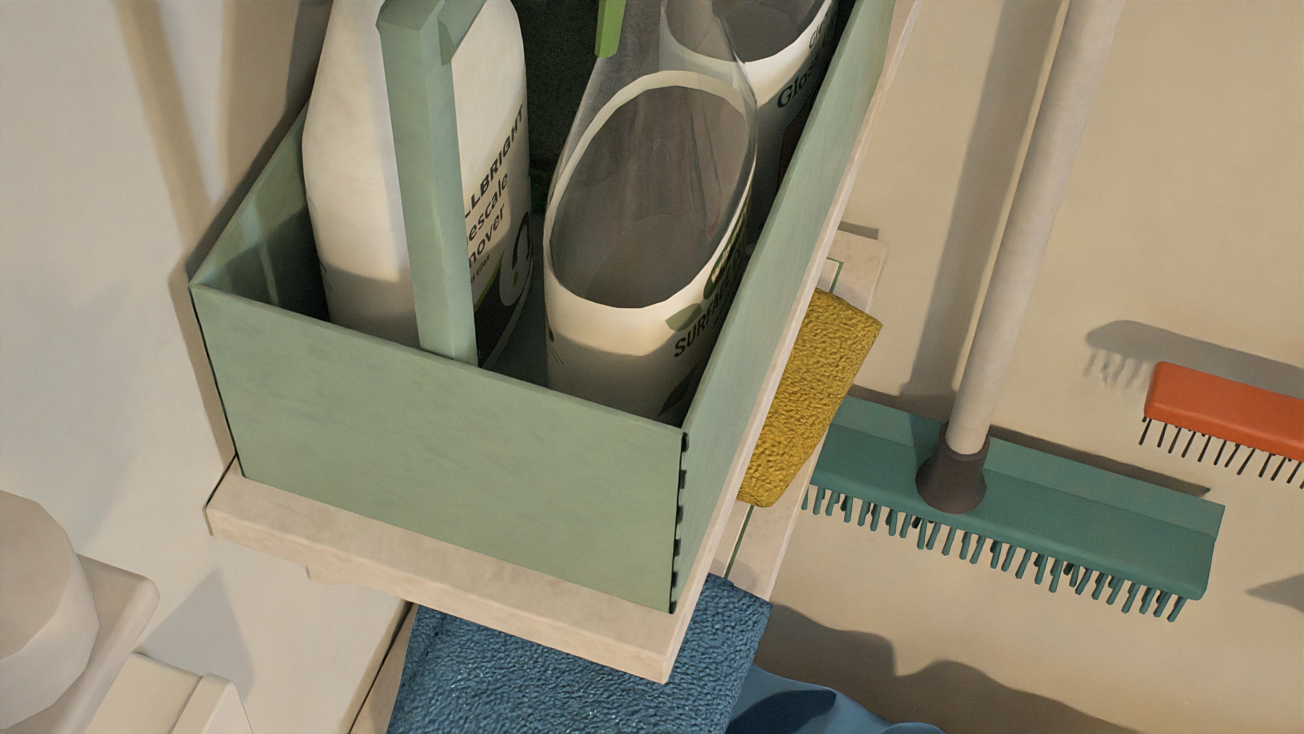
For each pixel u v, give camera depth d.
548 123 0.630
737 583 0.859
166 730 0.537
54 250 0.440
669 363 0.520
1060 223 0.955
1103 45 0.777
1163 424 1.055
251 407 0.541
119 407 0.498
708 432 0.510
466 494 0.538
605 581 0.551
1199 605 1.187
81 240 0.452
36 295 0.438
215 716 0.540
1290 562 1.117
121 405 0.499
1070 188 0.933
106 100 0.444
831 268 0.968
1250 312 0.959
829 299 0.940
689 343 0.523
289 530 0.569
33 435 0.456
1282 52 0.822
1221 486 1.082
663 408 0.537
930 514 1.074
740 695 1.364
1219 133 0.871
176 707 0.541
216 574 0.603
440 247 0.453
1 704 0.338
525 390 0.483
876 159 0.965
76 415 0.475
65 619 0.338
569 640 0.557
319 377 0.514
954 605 1.290
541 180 0.630
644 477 0.496
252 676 0.666
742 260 0.559
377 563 0.563
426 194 0.436
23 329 0.437
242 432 0.556
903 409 1.129
